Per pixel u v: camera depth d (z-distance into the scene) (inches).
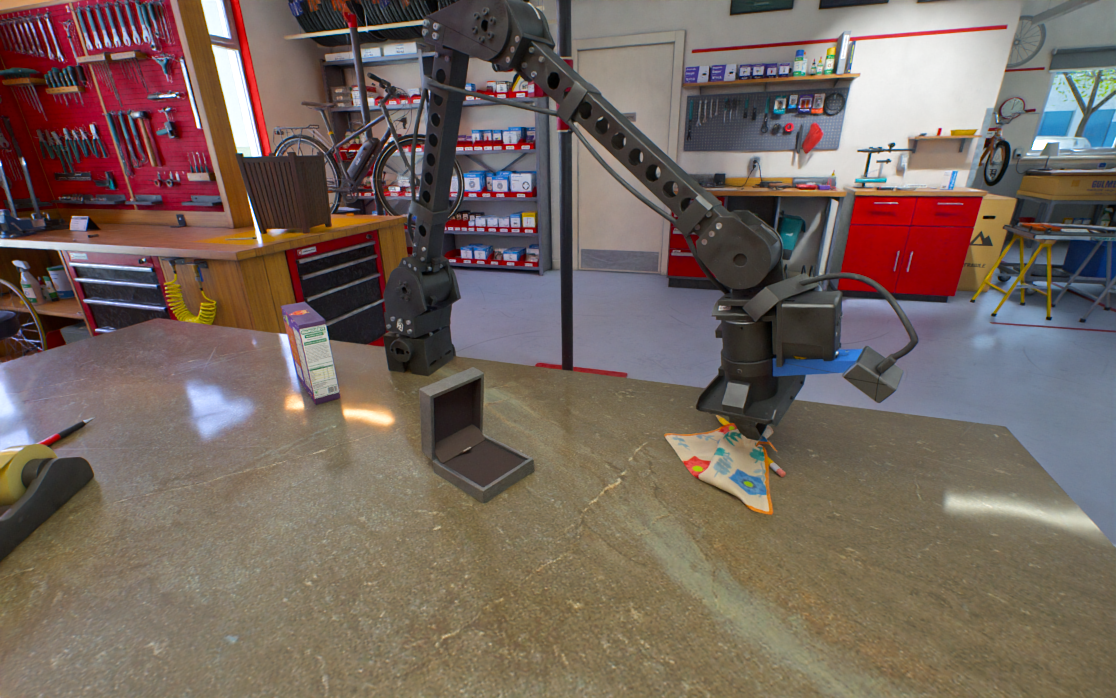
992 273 161.63
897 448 24.76
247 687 14.25
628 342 138.13
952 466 23.30
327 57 210.57
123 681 14.49
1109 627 15.46
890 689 13.84
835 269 178.97
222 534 20.06
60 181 128.72
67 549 19.46
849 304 166.83
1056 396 104.07
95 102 115.33
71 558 19.01
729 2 170.60
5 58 119.39
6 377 35.16
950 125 163.63
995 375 113.99
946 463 23.52
